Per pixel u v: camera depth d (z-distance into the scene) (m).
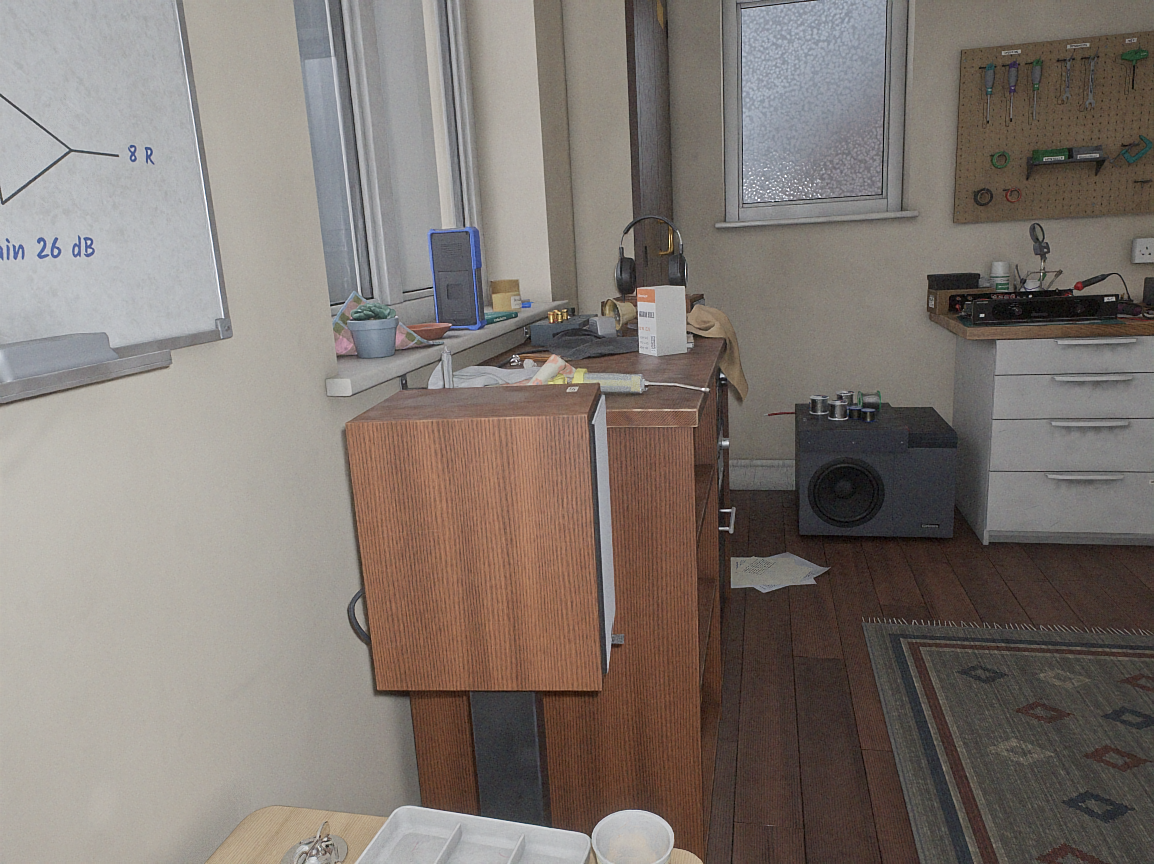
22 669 0.652
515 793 1.018
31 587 0.660
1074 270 3.090
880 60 3.236
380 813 1.254
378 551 0.890
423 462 0.862
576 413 0.840
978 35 2.982
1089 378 2.564
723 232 3.332
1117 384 2.578
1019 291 2.863
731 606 2.447
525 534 0.869
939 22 2.999
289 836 0.850
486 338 1.625
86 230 0.700
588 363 1.514
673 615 1.155
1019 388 2.642
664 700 1.188
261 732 0.960
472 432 0.849
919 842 1.468
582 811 1.263
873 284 3.254
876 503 2.848
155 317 0.779
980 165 3.057
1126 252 3.039
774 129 3.377
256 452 0.953
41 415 0.670
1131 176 2.961
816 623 2.311
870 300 3.271
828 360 3.359
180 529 0.829
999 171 3.048
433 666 0.915
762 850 1.477
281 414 1.002
